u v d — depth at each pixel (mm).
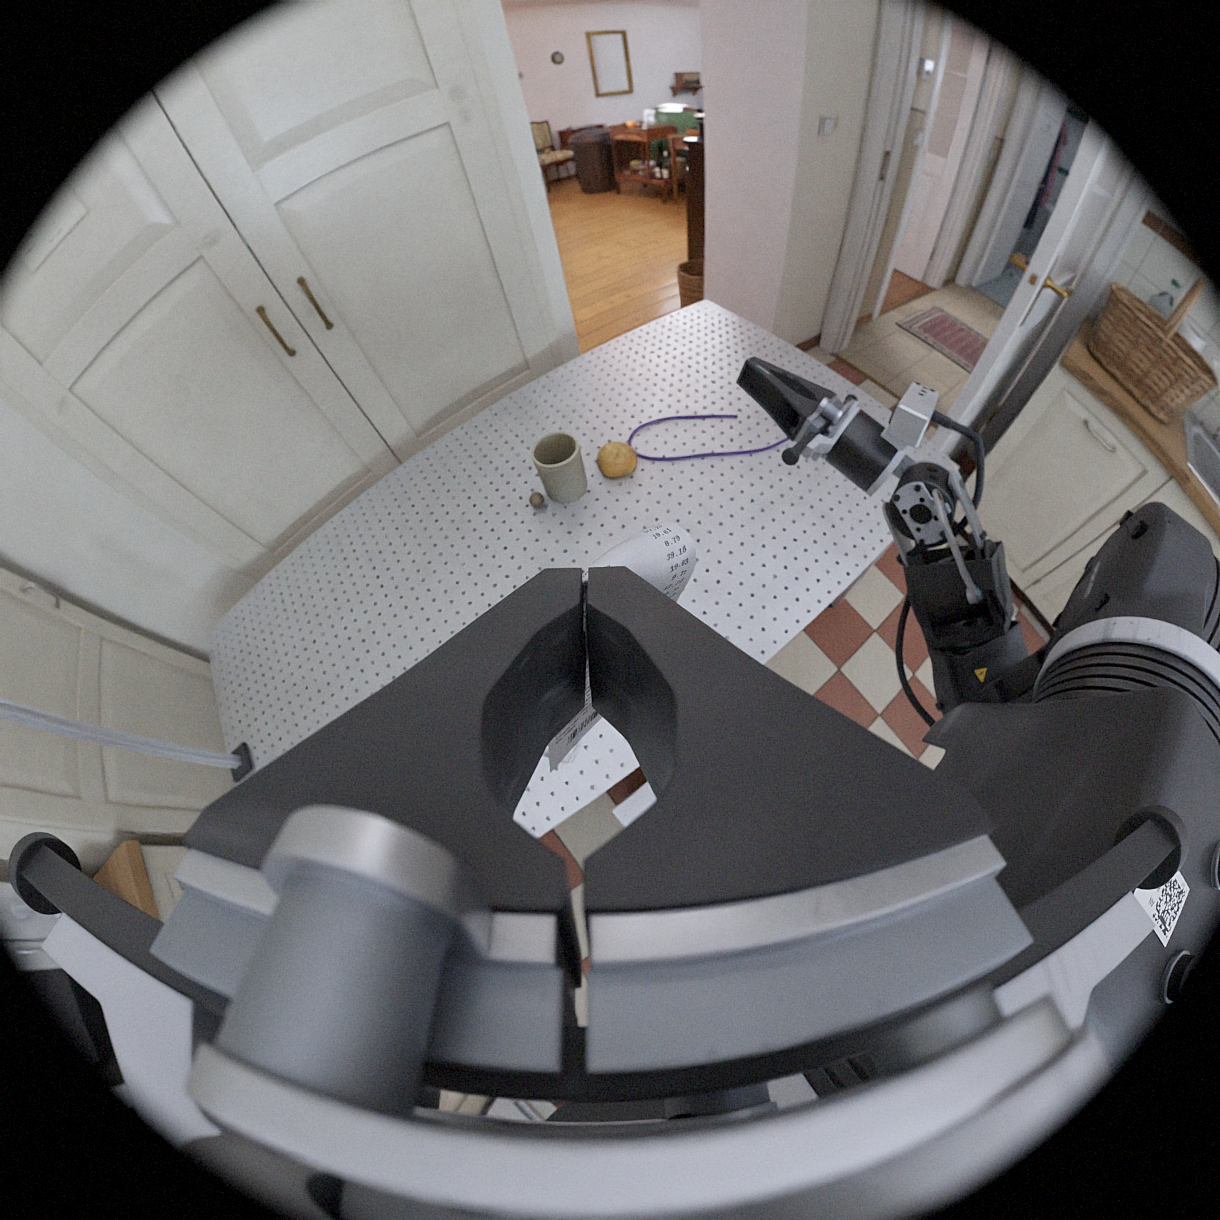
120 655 633
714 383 804
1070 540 850
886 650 1230
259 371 570
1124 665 79
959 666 266
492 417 844
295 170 344
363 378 733
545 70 2485
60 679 430
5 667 298
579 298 2269
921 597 296
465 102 393
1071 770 67
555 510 720
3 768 229
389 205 491
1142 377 443
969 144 1067
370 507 793
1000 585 241
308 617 710
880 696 1178
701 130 1212
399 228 538
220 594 915
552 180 3844
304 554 776
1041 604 1061
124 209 198
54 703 394
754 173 1021
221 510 702
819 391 318
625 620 73
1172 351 326
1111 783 50
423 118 386
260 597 752
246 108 211
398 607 687
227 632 733
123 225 214
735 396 782
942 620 288
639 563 113
